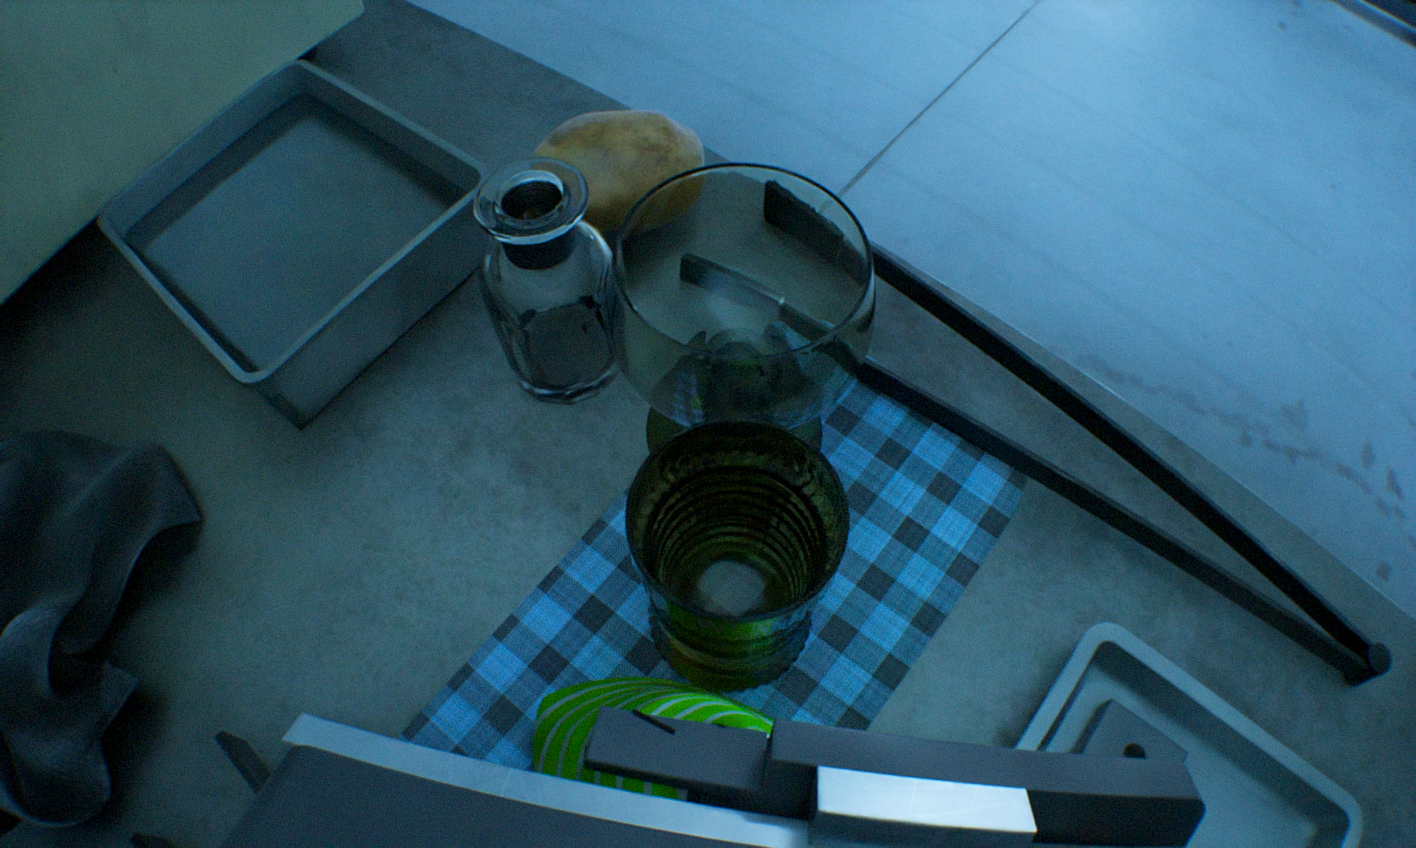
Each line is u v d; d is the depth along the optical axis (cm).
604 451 46.1
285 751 8.3
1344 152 183.7
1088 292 158.1
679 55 191.4
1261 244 165.8
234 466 45.8
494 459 45.9
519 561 43.2
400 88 61.0
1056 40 197.9
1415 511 134.2
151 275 44.4
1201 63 197.5
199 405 47.8
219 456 46.1
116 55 46.1
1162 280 160.0
